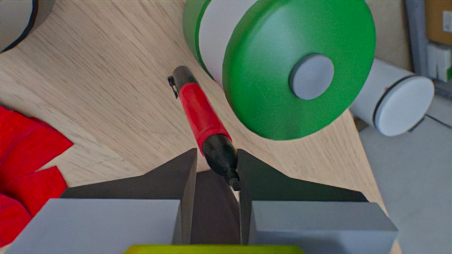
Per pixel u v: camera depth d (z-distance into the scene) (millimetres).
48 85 190
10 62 176
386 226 70
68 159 225
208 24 141
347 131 313
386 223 71
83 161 231
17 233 233
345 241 71
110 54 192
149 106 222
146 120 228
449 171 1217
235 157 123
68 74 190
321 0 99
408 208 1215
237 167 134
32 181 223
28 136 201
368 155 1473
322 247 71
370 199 415
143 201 77
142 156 246
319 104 126
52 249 62
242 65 104
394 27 1366
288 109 122
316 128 134
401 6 1311
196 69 217
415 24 1276
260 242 70
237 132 264
